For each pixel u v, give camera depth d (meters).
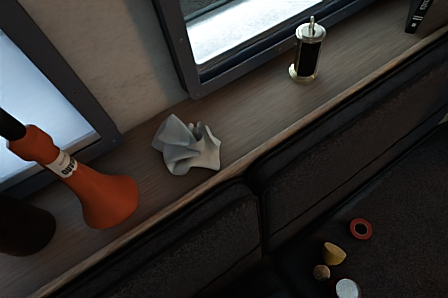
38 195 0.461
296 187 0.488
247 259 0.681
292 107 0.520
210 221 0.406
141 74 0.450
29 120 0.371
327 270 0.730
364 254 0.762
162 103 0.524
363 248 0.770
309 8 0.583
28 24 0.286
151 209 0.436
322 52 0.590
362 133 0.508
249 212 0.444
